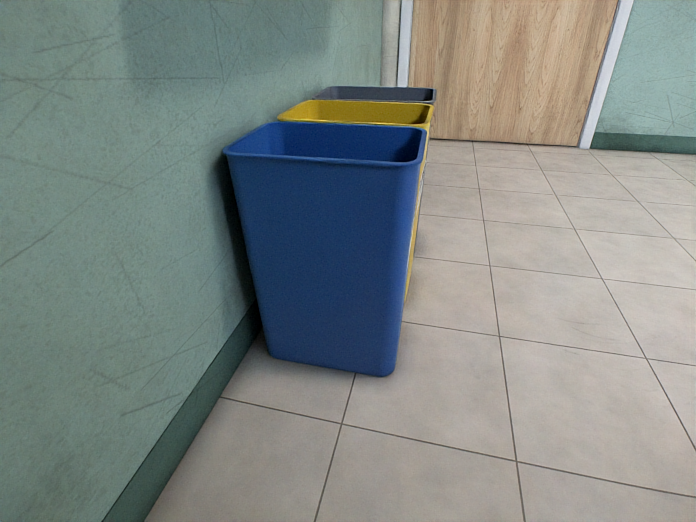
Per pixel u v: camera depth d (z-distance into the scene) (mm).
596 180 1719
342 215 619
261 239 680
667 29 1797
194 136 597
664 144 2025
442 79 2136
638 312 959
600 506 582
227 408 739
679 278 1079
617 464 636
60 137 384
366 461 648
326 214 624
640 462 638
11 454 368
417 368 818
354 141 764
